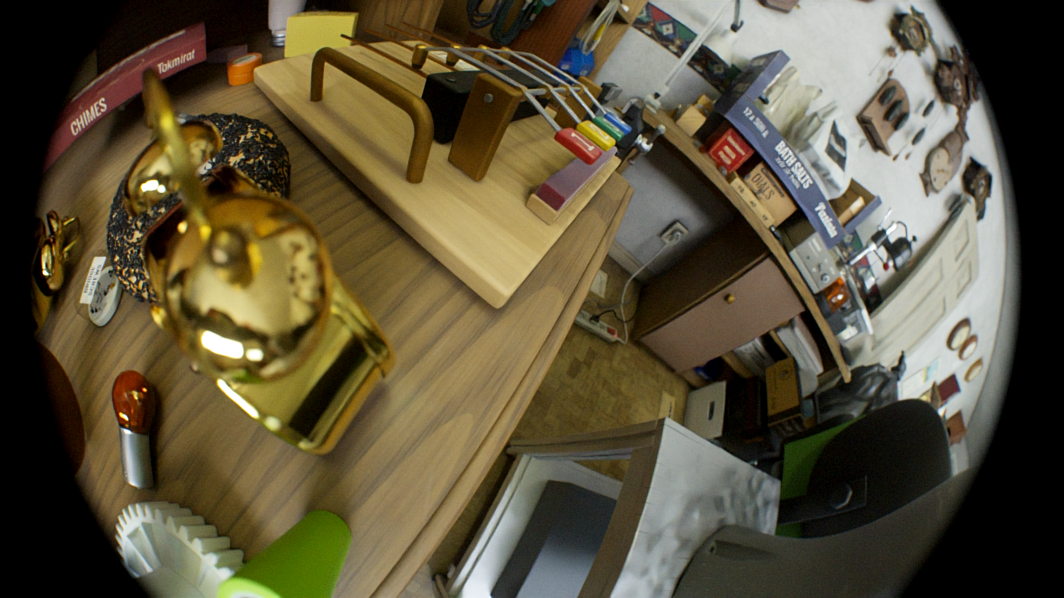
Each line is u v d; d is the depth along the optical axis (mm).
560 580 337
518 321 135
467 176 146
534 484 536
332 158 125
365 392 57
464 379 109
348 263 111
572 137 129
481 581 353
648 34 709
